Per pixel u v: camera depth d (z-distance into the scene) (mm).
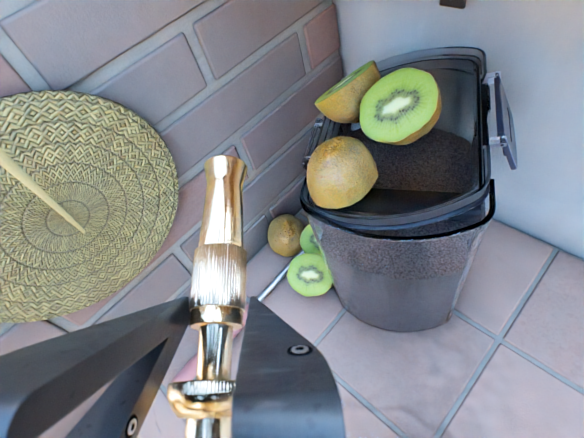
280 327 104
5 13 238
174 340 130
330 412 65
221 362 130
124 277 378
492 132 414
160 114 342
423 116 262
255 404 66
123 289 407
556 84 335
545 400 366
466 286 449
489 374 389
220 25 345
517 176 431
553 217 435
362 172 268
